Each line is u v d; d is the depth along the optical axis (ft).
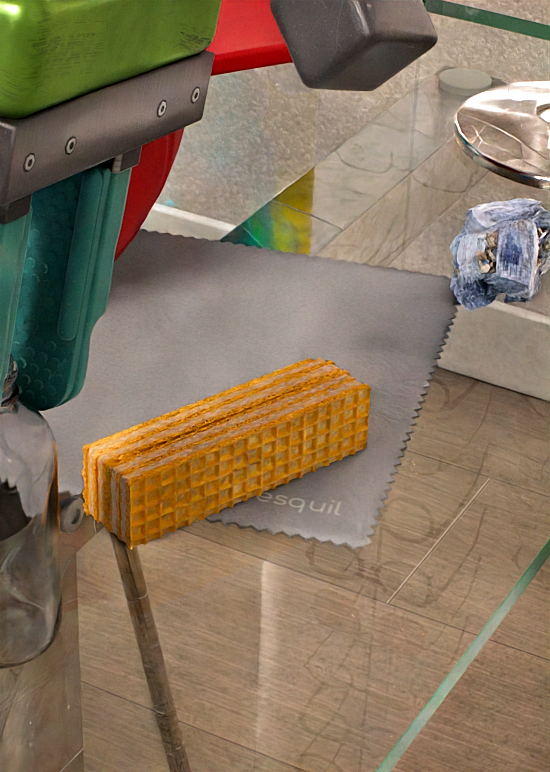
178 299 2.362
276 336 2.296
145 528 1.930
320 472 2.061
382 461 2.083
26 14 1.363
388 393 2.199
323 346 2.281
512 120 2.767
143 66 1.537
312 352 2.268
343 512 2.001
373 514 2.000
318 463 2.058
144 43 1.521
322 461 2.060
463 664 1.828
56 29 1.387
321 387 2.049
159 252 2.462
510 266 2.330
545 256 2.447
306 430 2.026
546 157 2.684
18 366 1.730
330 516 1.995
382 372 2.237
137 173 2.317
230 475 1.979
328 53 1.330
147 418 2.137
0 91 1.388
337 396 2.033
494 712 5.352
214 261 2.447
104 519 1.953
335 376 2.067
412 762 5.168
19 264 1.549
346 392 2.041
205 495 1.965
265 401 2.021
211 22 1.617
